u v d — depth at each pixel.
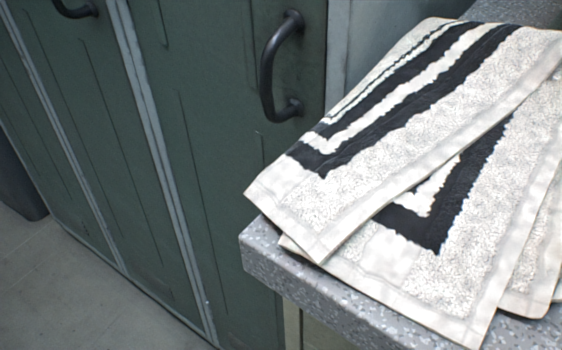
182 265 1.003
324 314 0.330
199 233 0.850
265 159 0.591
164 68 0.607
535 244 0.301
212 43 0.522
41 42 0.780
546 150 0.343
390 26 0.464
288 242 0.321
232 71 0.529
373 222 0.317
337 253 0.315
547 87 0.364
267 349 0.992
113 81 0.710
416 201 0.320
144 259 1.141
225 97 0.565
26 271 1.410
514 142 0.351
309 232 0.314
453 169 0.337
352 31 0.411
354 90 0.400
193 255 0.931
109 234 1.179
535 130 0.357
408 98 0.374
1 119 1.173
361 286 0.308
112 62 0.678
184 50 0.560
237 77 0.530
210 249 0.857
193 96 0.605
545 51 0.357
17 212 1.546
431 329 0.292
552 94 0.362
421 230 0.311
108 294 1.358
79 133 0.915
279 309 0.834
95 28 0.652
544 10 0.509
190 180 0.749
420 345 0.289
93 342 1.272
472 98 0.374
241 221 0.726
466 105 0.371
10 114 1.106
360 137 0.355
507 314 0.300
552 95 0.362
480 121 0.360
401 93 0.377
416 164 0.335
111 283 1.380
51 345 1.270
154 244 1.026
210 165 0.683
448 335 0.288
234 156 0.630
